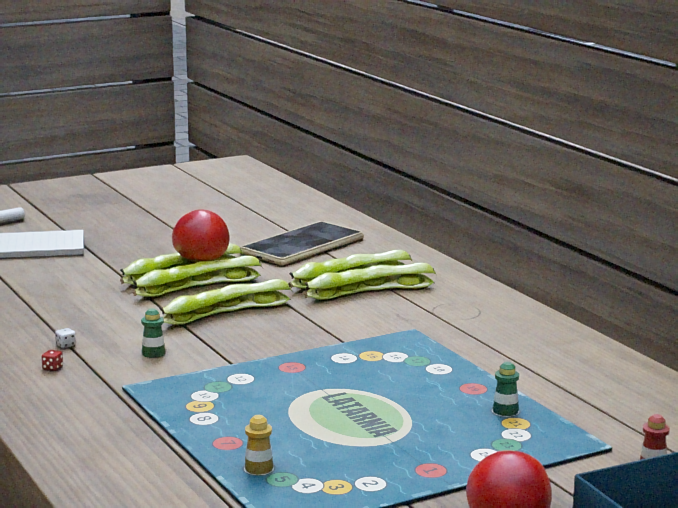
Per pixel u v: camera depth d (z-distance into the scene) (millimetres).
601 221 1764
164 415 1295
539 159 1857
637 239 1709
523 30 1865
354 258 1659
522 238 1914
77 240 1768
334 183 2358
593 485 1095
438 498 1156
